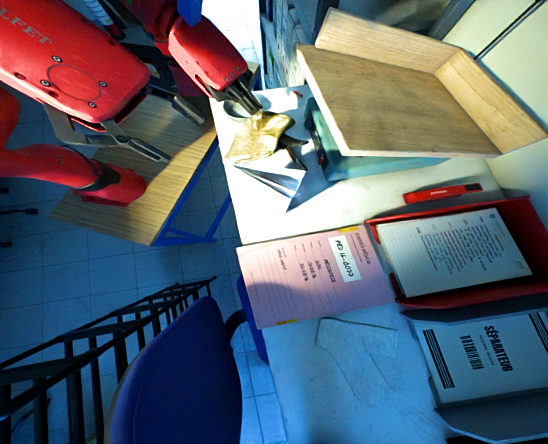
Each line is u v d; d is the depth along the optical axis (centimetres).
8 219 119.9
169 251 114.7
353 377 36.4
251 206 44.3
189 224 118.2
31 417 96.9
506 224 42.4
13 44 12.6
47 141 131.9
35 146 36.5
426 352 36.9
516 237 41.3
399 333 38.3
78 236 117.1
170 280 111.0
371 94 30.6
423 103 34.3
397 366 37.0
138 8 23.9
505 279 40.0
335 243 41.0
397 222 41.5
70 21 13.8
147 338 104.4
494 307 35.7
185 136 63.5
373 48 34.0
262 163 46.7
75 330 53.9
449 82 39.3
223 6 158.4
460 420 32.8
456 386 35.6
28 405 98.1
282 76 84.5
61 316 107.2
